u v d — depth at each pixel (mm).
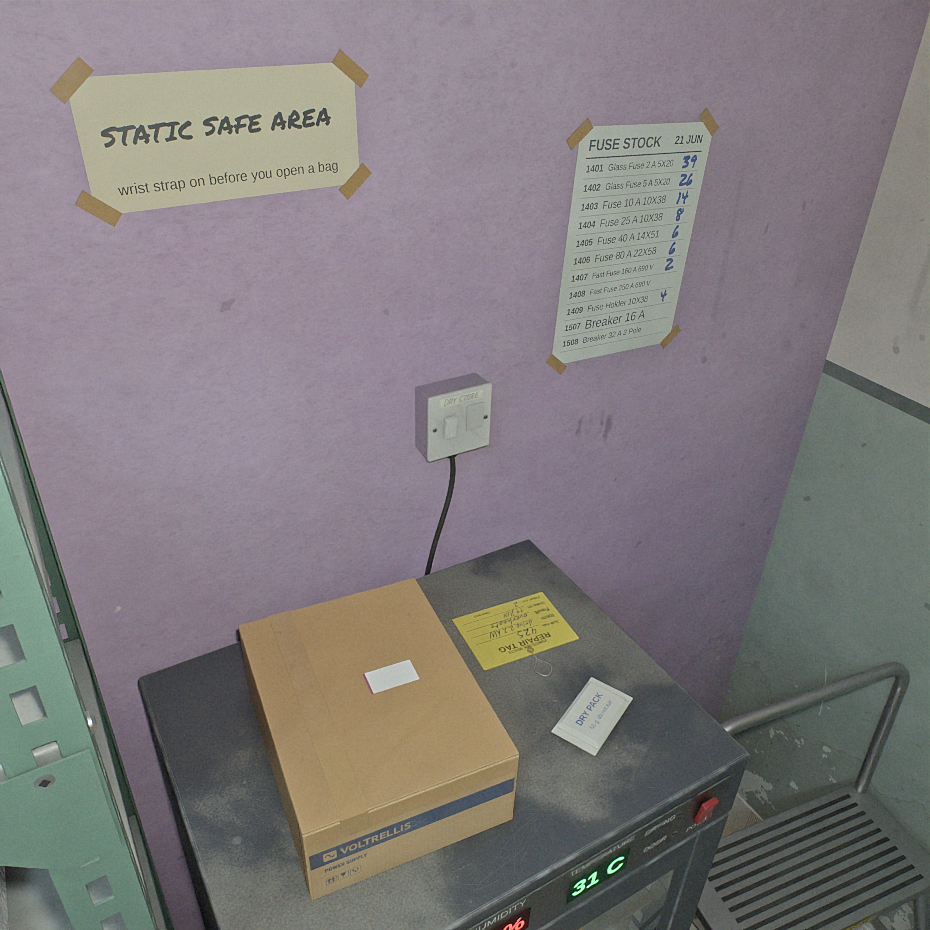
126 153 694
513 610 1030
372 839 704
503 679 935
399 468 1028
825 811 1450
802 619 1603
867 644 1482
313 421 927
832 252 1269
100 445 811
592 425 1176
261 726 840
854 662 1519
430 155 842
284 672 803
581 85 893
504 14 809
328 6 722
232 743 850
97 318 751
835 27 1044
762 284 1219
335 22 732
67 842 419
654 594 1492
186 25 674
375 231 852
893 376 1304
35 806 397
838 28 1047
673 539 1434
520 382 1062
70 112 661
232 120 725
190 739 852
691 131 1002
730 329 1232
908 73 1158
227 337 825
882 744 1417
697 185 1051
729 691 1850
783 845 1391
